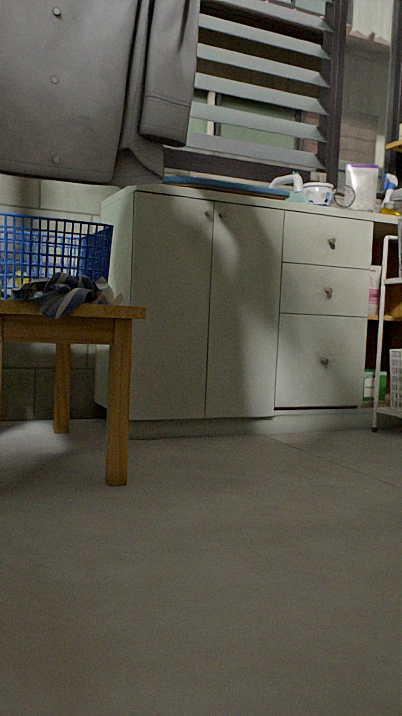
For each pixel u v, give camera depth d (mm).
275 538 1192
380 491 1563
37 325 1407
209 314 2130
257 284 2195
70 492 1438
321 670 745
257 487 1551
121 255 2124
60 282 1439
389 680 730
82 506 1338
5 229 1542
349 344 2379
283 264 2232
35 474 1583
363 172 2468
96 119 945
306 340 2298
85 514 1285
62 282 1440
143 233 2010
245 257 2167
